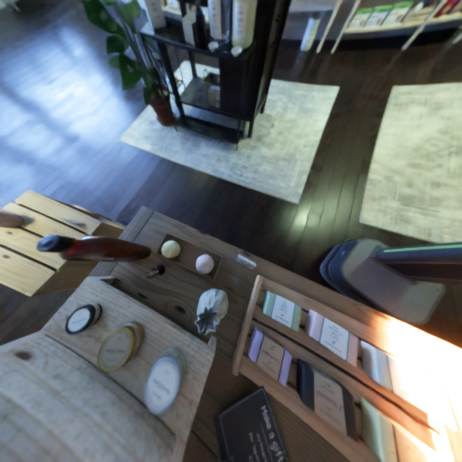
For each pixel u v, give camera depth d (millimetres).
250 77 1220
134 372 279
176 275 402
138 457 219
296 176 1497
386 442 259
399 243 1208
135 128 1906
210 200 1455
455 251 674
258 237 1282
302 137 1689
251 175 1537
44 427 216
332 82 1981
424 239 1208
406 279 890
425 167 1435
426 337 337
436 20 1884
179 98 1730
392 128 1628
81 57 2473
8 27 2671
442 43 1985
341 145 1610
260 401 292
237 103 1504
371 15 1944
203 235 442
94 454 208
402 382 278
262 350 295
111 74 2332
